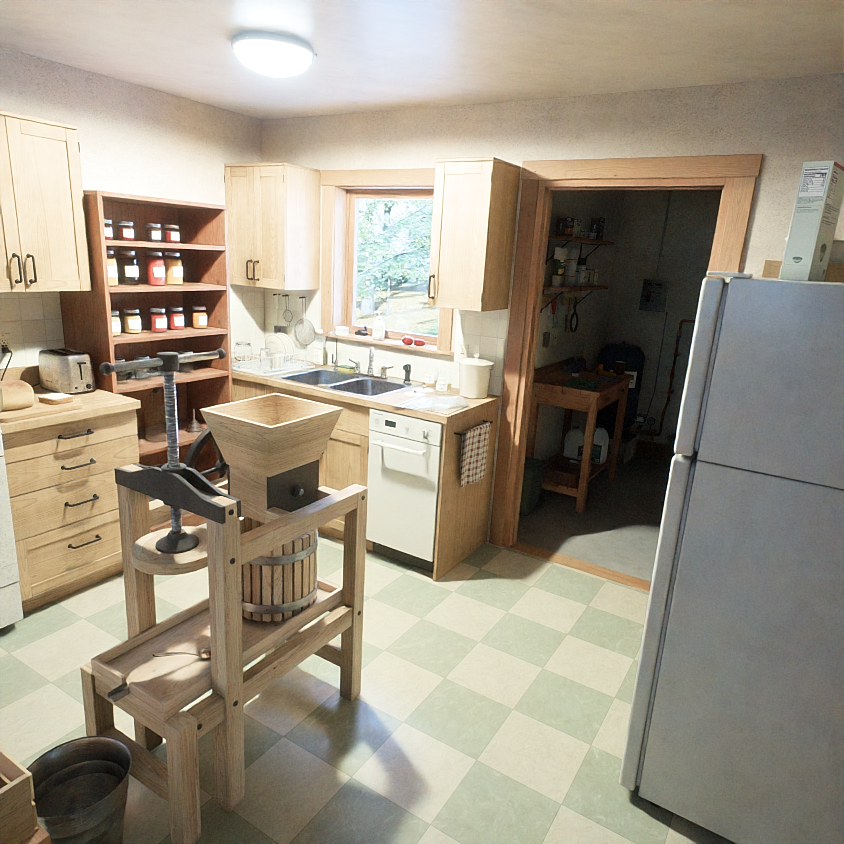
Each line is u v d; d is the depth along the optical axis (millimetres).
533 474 4119
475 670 2637
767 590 1699
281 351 3872
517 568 3515
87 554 2993
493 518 3750
